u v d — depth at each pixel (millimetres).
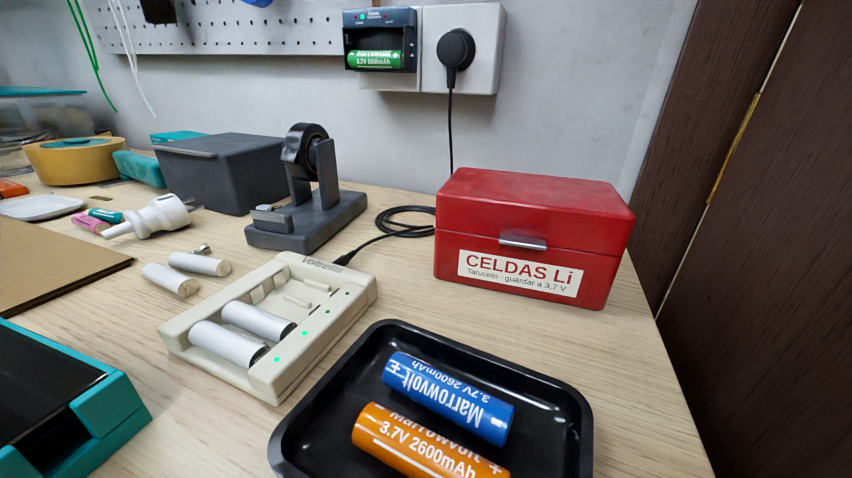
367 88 389
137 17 500
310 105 477
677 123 320
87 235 321
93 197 412
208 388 170
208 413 157
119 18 515
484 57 328
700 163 326
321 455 140
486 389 171
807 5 227
